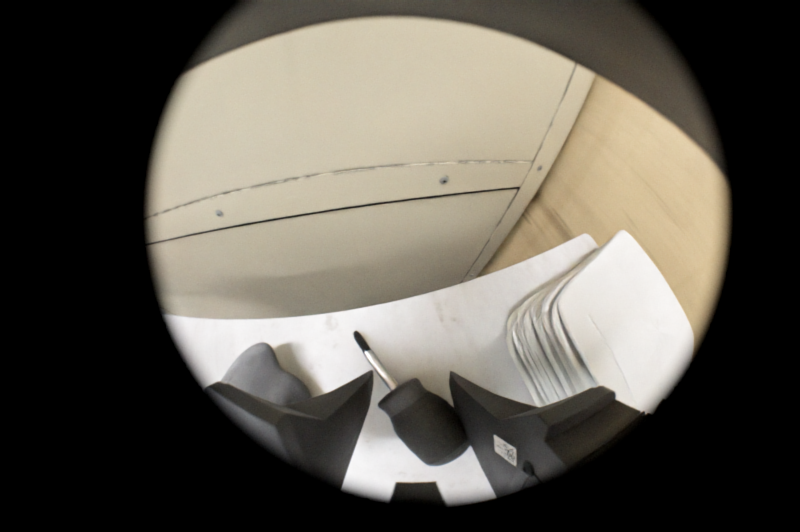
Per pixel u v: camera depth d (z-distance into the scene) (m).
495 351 0.108
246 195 0.098
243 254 0.134
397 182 0.149
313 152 0.105
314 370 0.078
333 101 0.088
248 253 0.137
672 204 0.104
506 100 0.124
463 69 0.098
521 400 0.082
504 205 0.234
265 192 0.105
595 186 0.202
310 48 0.060
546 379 0.073
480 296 0.137
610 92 0.146
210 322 0.064
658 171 0.116
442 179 0.161
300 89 0.074
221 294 0.160
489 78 0.107
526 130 0.153
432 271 0.311
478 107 0.123
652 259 0.130
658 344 0.052
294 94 0.074
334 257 0.193
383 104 0.101
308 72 0.069
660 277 0.096
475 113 0.126
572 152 0.227
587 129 0.195
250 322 0.082
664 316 0.067
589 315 0.070
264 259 0.152
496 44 0.089
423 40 0.078
